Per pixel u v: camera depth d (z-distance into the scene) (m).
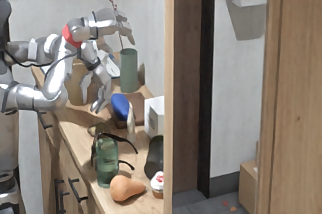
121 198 2.252
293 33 1.158
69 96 2.801
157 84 2.839
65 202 2.863
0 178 2.475
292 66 1.178
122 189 2.243
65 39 2.233
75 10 3.357
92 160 2.463
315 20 1.166
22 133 3.456
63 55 2.223
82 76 2.474
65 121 2.714
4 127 2.358
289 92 1.193
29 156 3.508
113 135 2.534
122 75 2.890
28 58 2.513
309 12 1.157
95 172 2.422
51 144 2.983
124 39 3.163
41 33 3.331
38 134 3.489
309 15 1.159
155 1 2.746
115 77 3.023
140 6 2.913
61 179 2.879
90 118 2.734
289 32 1.155
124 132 2.647
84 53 2.427
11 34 3.278
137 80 2.918
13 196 2.489
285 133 1.217
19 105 2.224
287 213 1.277
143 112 2.762
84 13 3.379
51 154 3.010
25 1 3.253
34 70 3.088
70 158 2.673
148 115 2.599
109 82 2.458
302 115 1.219
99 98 2.510
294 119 1.215
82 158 2.496
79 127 2.677
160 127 2.539
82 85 2.450
